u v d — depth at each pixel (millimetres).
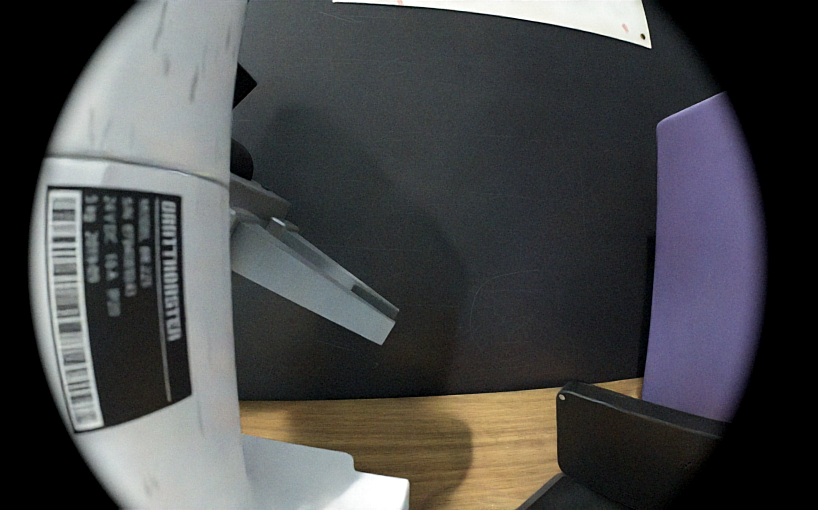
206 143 66
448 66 348
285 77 332
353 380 363
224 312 77
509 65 355
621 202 381
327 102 338
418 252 360
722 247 213
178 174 59
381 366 365
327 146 342
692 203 244
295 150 339
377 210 352
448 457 253
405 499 101
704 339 229
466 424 302
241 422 296
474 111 355
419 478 229
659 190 286
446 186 358
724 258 211
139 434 51
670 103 380
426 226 359
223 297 76
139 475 50
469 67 351
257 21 323
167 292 57
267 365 352
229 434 76
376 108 344
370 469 238
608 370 396
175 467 57
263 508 91
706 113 218
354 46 336
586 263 382
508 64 355
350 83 339
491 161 361
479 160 359
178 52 54
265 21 324
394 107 346
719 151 209
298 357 355
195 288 64
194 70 59
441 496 210
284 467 114
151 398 53
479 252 367
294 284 152
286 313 350
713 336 219
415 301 364
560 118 366
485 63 352
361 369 363
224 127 74
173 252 58
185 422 60
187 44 56
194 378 63
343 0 329
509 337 378
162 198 55
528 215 370
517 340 380
